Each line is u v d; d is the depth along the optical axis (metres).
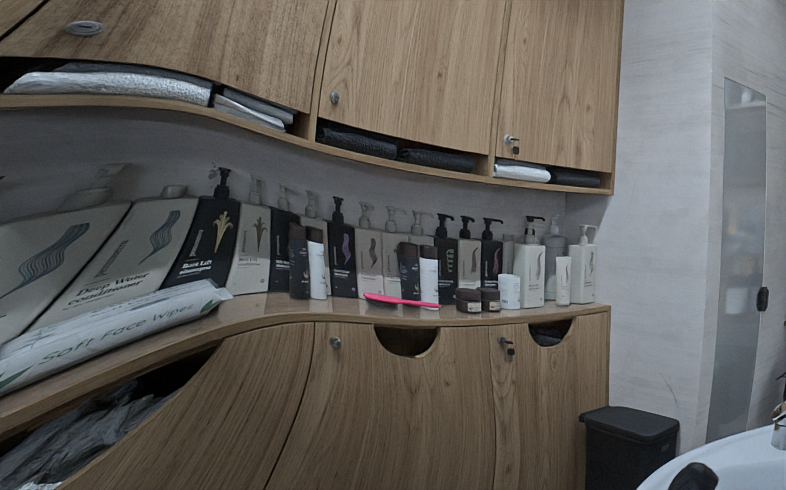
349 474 0.773
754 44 2.010
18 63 0.686
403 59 1.196
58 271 0.657
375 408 0.826
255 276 0.817
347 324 0.848
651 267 1.580
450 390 1.001
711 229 1.534
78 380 0.591
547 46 1.622
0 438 0.573
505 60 1.473
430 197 1.405
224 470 0.664
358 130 1.083
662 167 1.681
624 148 1.789
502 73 1.460
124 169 0.736
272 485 0.700
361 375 0.825
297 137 0.909
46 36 0.592
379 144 1.097
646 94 1.807
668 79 1.775
